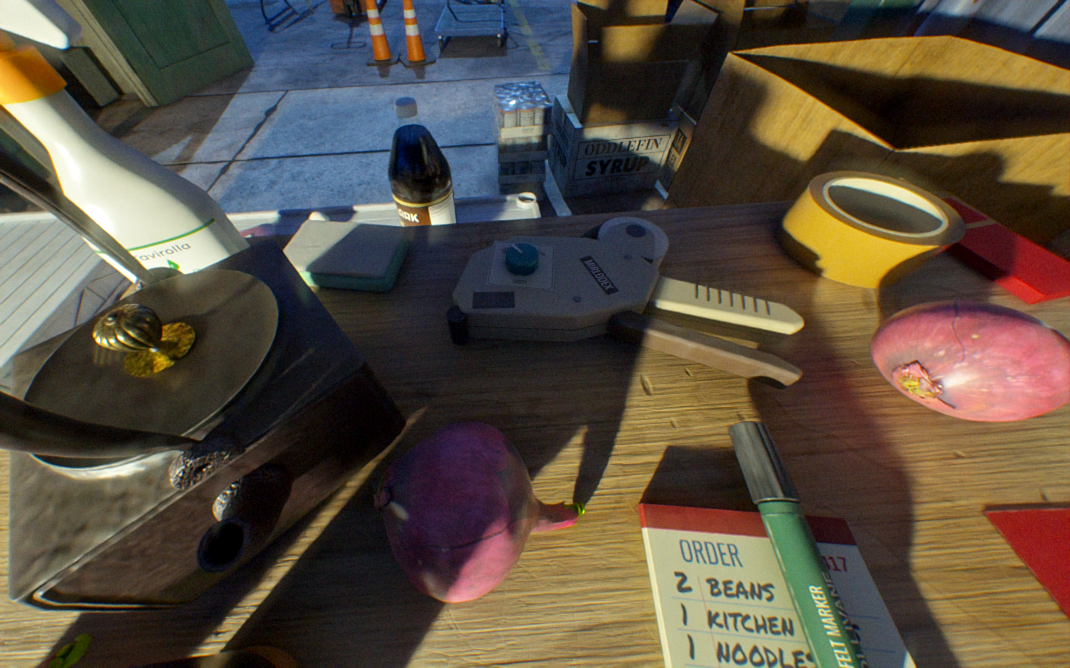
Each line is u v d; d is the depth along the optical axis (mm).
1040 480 197
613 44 1155
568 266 264
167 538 129
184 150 2057
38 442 77
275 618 170
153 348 141
